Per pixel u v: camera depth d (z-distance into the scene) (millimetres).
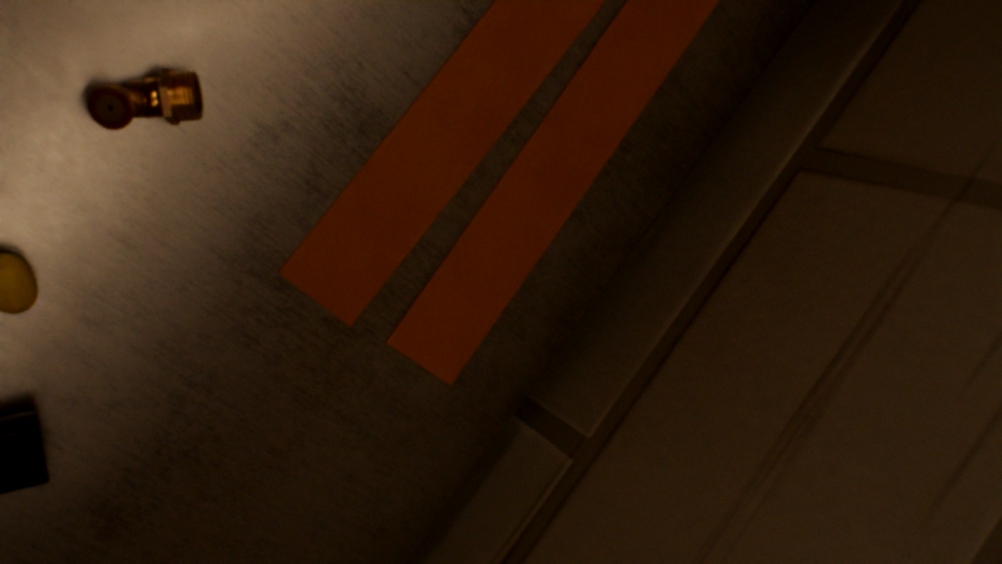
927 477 391
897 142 505
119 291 426
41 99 392
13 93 387
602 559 478
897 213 477
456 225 499
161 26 407
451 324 511
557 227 528
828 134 543
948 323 424
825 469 424
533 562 508
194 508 469
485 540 541
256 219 448
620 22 515
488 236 509
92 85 400
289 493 492
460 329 515
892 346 437
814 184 527
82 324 422
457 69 476
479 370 529
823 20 602
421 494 531
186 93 394
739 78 566
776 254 516
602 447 522
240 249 448
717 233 557
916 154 492
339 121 455
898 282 454
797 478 431
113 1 396
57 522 438
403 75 465
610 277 557
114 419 439
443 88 475
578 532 499
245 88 430
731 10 550
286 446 484
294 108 443
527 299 532
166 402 449
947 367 413
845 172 519
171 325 441
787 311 489
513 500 544
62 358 421
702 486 463
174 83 395
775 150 564
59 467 433
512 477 556
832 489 416
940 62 516
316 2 436
